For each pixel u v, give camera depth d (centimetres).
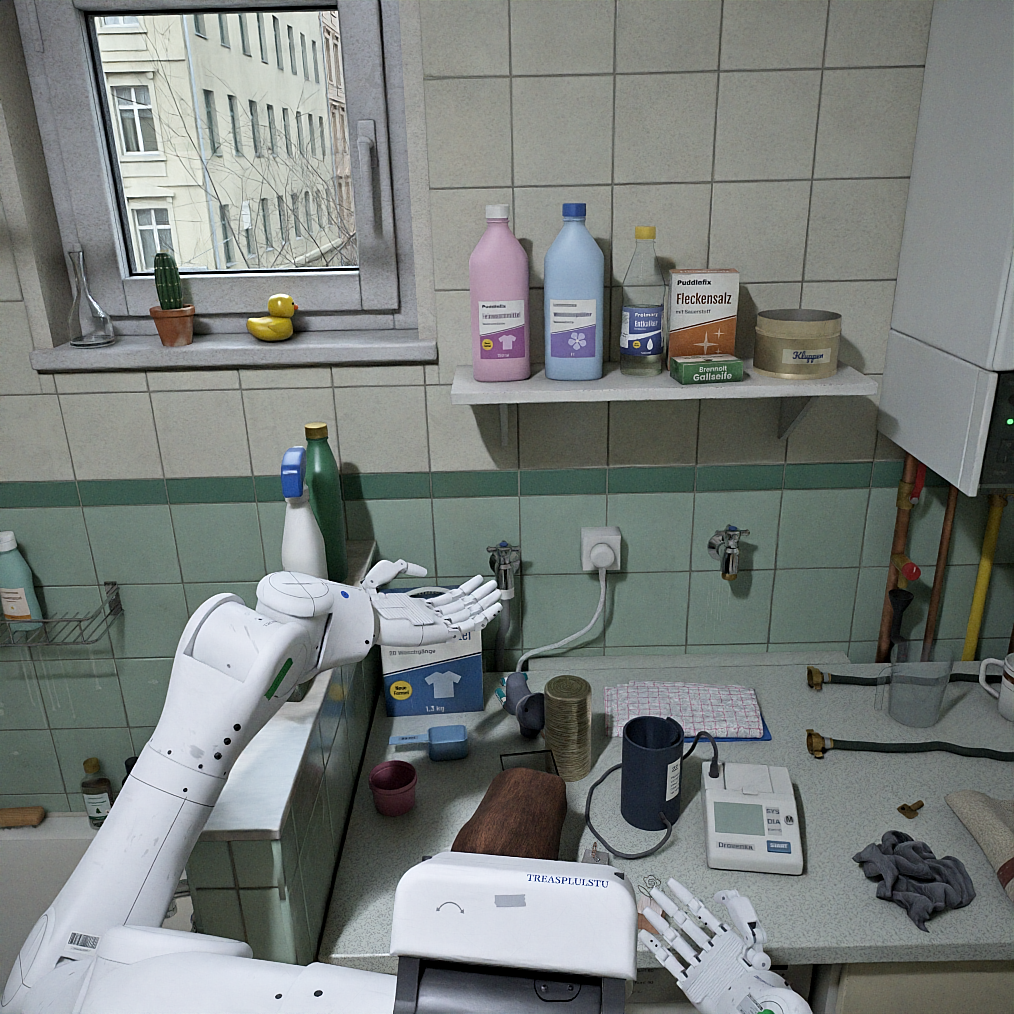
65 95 138.5
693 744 130.7
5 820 173.8
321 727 111.5
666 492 155.0
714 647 166.2
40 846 174.1
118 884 74.3
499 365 133.0
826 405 149.2
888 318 144.0
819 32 128.8
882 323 144.3
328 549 138.1
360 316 153.5
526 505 155.5
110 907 73.8
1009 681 143.2
